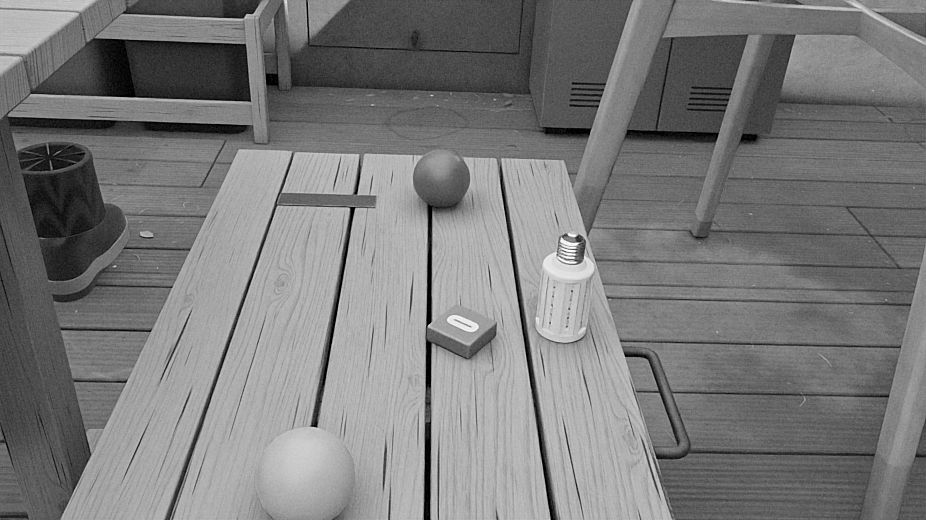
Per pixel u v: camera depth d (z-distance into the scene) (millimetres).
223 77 2231
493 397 752
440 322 815
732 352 1576
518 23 2606
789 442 1375
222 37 2129
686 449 719
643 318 1657
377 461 679
